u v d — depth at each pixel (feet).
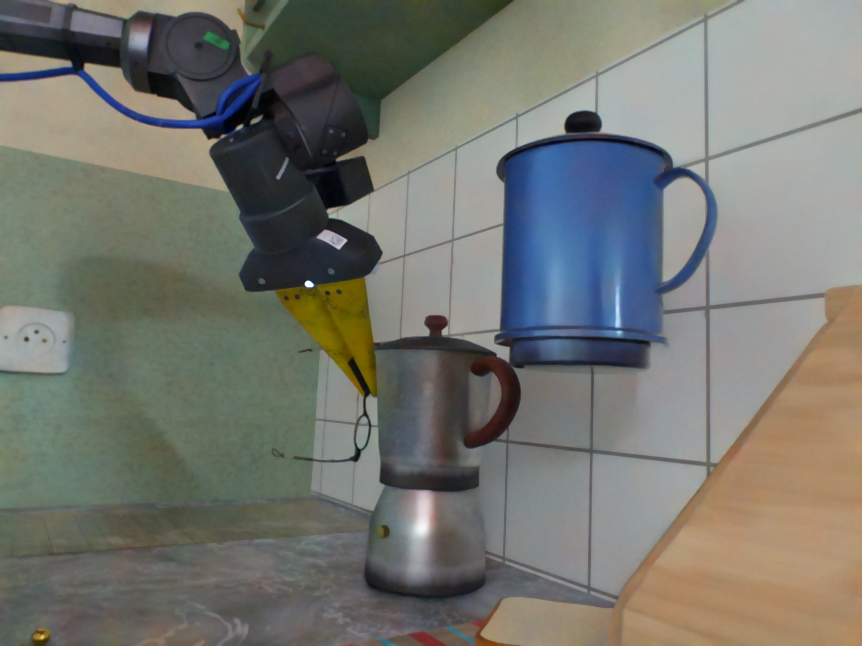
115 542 2.051
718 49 1.564
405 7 2.367
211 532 2.263
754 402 1.402
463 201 2.414
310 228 1.637
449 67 2.644
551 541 1.864
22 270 2.703
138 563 1.830
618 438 1.700
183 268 3.051
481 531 1.740
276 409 3.240
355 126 1.606
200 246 3.100
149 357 2.942
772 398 0.642
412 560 1.637
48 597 1.499
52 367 2.639
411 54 2.687
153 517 2.483
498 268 2.198
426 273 2.582
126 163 2.951
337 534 2.342
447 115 2.620
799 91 1.386
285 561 1.927
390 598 1.612
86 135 2.870
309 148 1.587
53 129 2.802
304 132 1.553
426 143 2.737
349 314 1.782
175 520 2.444
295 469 3.269
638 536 1.617
